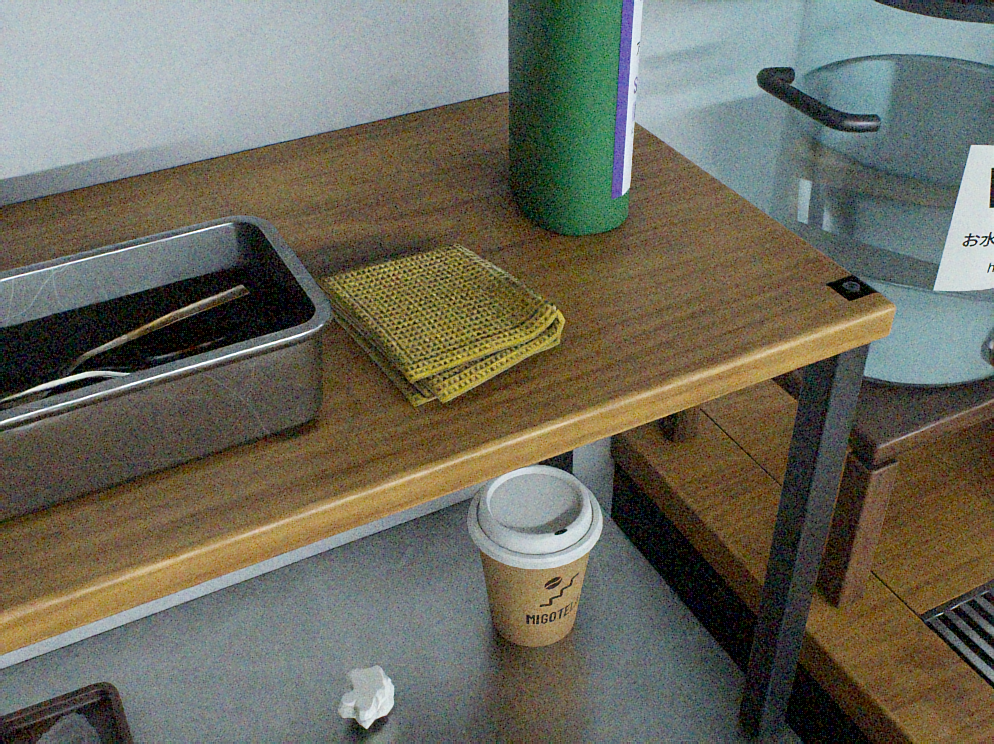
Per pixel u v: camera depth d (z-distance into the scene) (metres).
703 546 0.830
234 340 0.478
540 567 0.698
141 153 0.610
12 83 0.561
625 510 0.939
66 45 0.563
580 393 0.465
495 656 0.757
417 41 0.649
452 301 0.497
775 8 0.756
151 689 0.738
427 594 0.799
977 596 0.760
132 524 0.409
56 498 0.410
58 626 0.389
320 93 0.639
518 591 0.724
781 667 0.667
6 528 0.408
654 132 0.765
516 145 0.566
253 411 0.429
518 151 0.564
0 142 0.573
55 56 0.563
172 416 0.412
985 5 0.571
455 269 0.519
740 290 0.522
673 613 0.784
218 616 0.785
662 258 0.544
